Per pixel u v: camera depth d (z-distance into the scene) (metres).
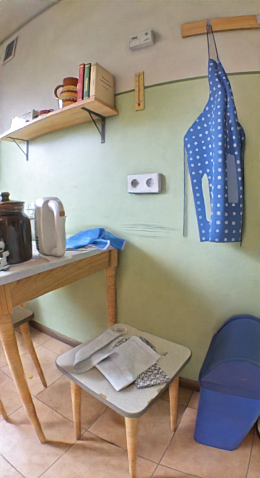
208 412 0.610
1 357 1.163
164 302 0.999
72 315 1.317
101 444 0.676
